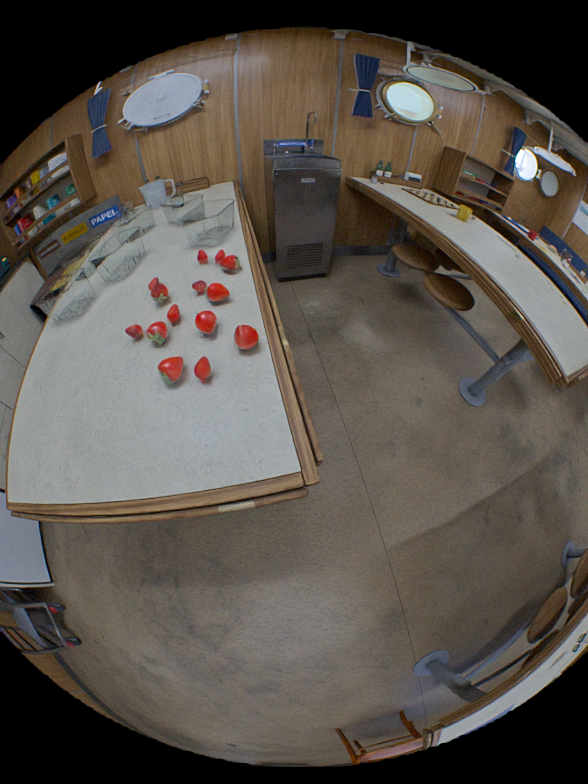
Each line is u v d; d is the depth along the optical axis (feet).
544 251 3.458
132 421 1.110
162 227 2.298
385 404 3.936
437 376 4.243
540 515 2.888
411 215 2.701
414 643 2.040
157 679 1.312
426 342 4.630
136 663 1.434
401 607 2.415
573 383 1.328
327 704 1.375
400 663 1.841
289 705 1.358
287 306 4.937
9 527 1.467
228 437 1.099
